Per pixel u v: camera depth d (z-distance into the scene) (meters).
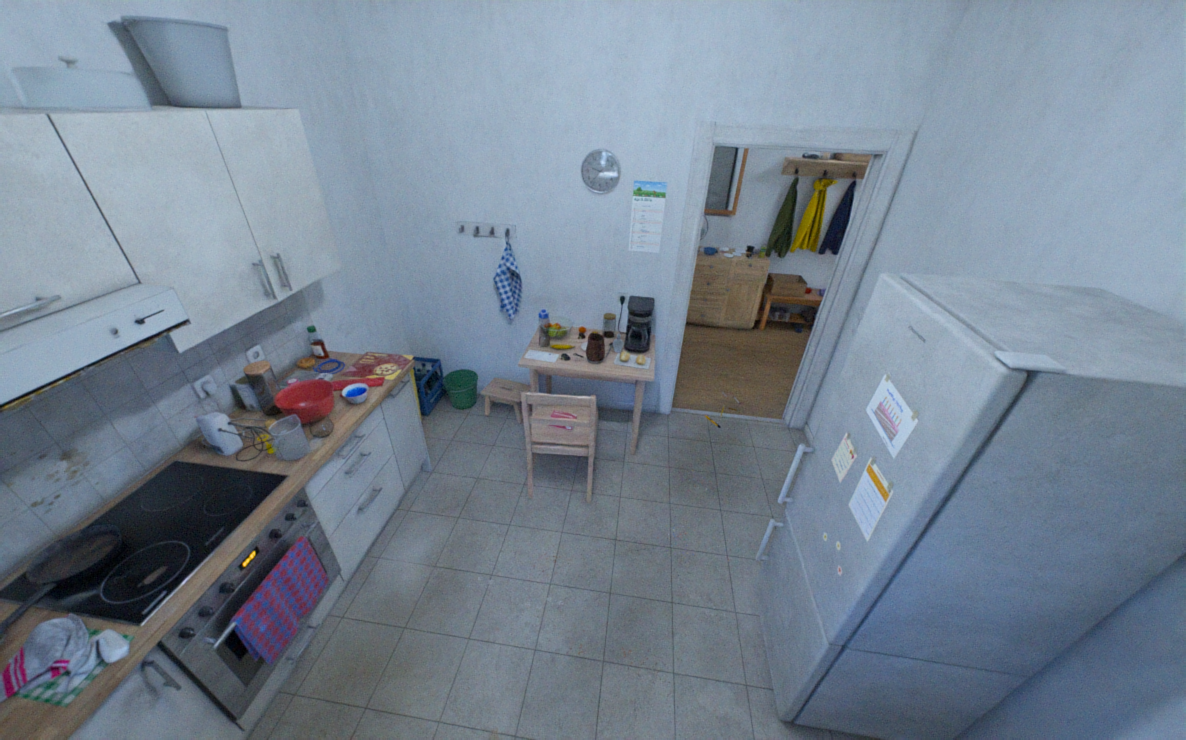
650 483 2.964
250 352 2.117
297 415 1.927
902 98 2.323
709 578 2.387
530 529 2.615
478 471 3.001
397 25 2.459
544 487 2.899
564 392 3.665
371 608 2.183
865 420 1.383
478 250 3.102
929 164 2.263
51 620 1.198
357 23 2.480
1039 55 1.665
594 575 2.377
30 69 1.270
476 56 2.485
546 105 2.567
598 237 2.936
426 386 3.657
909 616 1.336
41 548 1.428
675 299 3.078
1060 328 1.057
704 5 2.233
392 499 2.512
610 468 3.071
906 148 2.423
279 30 2.119
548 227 2.947
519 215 2.931
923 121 2.352
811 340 3.213
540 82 2.510
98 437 1.551
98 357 1.156
